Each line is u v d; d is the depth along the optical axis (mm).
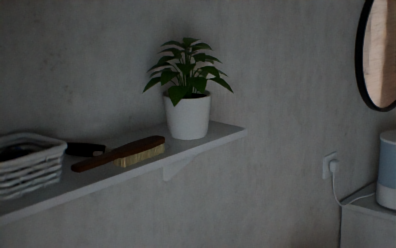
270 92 2083
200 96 1611
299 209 2354
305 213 2392
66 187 1284
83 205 1563
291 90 2175
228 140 1623
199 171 1878
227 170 1980
